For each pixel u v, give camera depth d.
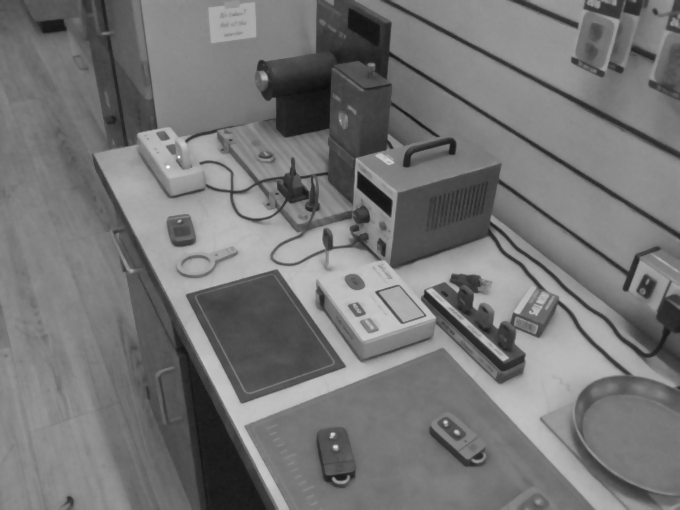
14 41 4.221
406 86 1.376
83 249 2.526
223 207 1.216
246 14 1.456
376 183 1.038
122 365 2.064
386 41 1.192
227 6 1.426
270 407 0.851
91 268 2.437
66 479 1.739
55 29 4.376
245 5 1.444
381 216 1.053
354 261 1.102
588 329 0.991
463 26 1.172
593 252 1.042
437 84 1.300
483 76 1.160
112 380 2.014
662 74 0.820
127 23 1.411
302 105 1.380
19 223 2.646
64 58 4.028
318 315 0.993
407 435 0.821
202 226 1.166
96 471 1.761
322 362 0.913
